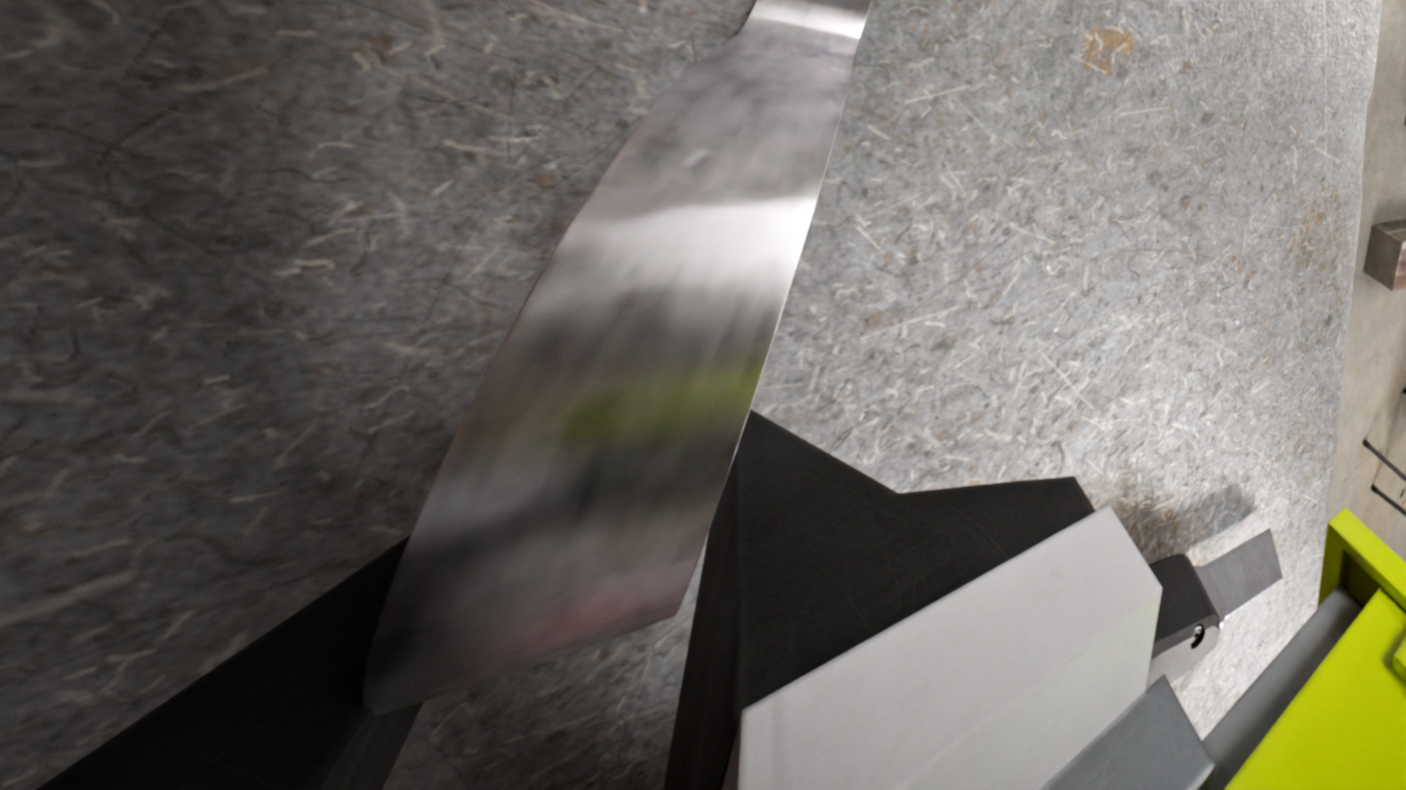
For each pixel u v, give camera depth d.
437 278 0.076
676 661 0.098
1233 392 0.185
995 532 0.057
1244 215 0.176
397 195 0.073
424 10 0.072
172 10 0.061
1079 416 0.146
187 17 0.062
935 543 0.054
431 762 0.082
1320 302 0.210
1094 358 0.147
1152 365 0.160
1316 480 0.225
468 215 0.077
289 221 0.068
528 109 0.079
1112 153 0.142
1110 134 0.140
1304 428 0.215
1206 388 0.176
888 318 0.113
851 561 0.052
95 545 0.063
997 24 0.118
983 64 0.118
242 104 0.065
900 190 0.111
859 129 0.105
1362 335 1.948
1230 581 0.179
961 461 0.127
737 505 0.060
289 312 0.069
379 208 0.072
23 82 0.057
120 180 0.061
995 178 0.123
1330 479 0.232
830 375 0.108
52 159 0.058
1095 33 0.133
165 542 0.066
